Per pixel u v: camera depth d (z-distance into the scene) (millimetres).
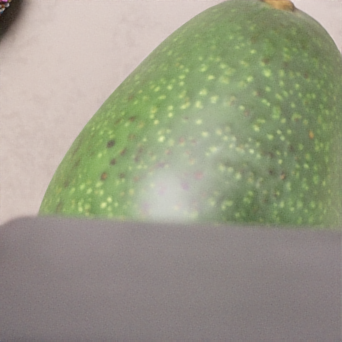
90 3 212
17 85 219
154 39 209
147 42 209
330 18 197
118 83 212
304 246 52
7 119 221
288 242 53
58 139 218
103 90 213
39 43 217
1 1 205
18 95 220
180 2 206
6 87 220
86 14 213
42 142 219
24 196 222
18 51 219
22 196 222
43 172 220
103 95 213
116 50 212
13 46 219
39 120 219
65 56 215
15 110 220
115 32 211
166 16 207
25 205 222
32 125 219
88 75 214
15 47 219
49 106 218
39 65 217
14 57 219
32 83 218
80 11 213
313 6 198
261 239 54
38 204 221
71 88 216
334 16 197
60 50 215
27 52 218
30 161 220
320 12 197
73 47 214
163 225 58
